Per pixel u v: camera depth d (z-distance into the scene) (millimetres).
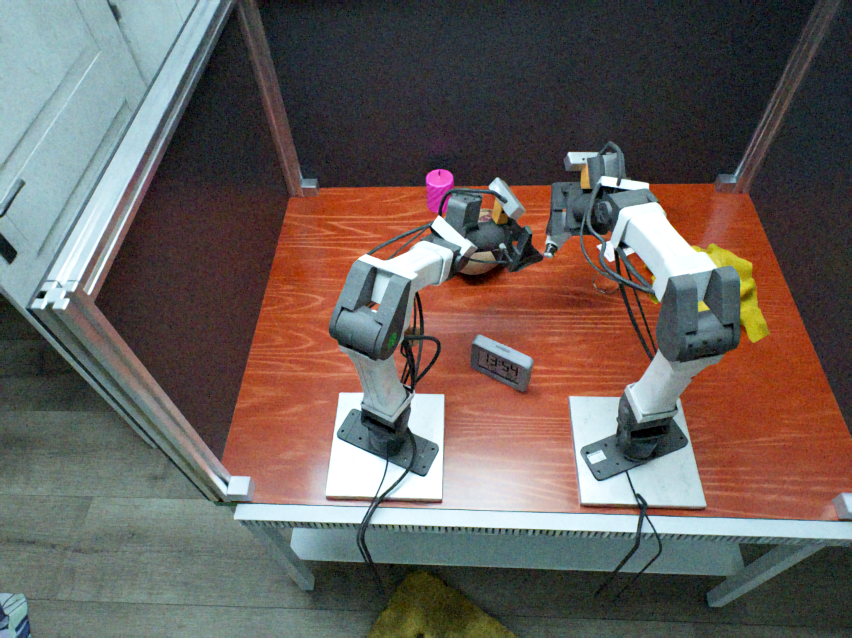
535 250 1145
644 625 1682
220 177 1174
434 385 1267
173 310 985
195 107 1062
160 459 2071
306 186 1622
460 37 1303
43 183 1513
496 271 1449
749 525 1062
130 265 855
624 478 1105
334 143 1546
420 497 1105
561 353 1298
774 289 1369
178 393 1004
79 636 1747
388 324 832
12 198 1322
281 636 1717
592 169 1026
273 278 1476
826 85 1231
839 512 1055
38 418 2197
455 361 1300
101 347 721
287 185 1617
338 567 1822
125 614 1776
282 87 1423
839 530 1049
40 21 1505
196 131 1066
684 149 1508
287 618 1744
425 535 1640
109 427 2158
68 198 1620
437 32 1297
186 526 1925
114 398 818
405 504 1117
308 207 1624
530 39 1299
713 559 1562
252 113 1353
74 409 2212
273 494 1143
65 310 655
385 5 1256
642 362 1273
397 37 1310
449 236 1048
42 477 2055
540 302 1384
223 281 1193
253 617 1751
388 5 1255
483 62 1347
